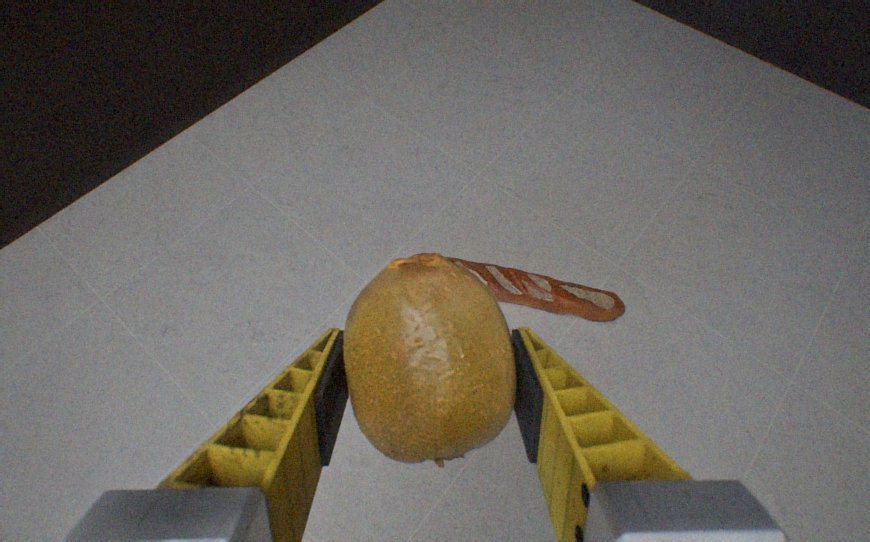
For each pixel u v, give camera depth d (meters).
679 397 0.458
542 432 0.105
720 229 0.554
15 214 0.516
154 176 0.580
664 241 0.545
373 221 0.553
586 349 0.480
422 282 0.111
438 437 0.107
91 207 0.556
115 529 0.061
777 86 0.677
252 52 0.628
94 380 0.457
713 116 0.645
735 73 0.689
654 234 0.550
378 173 0.588
